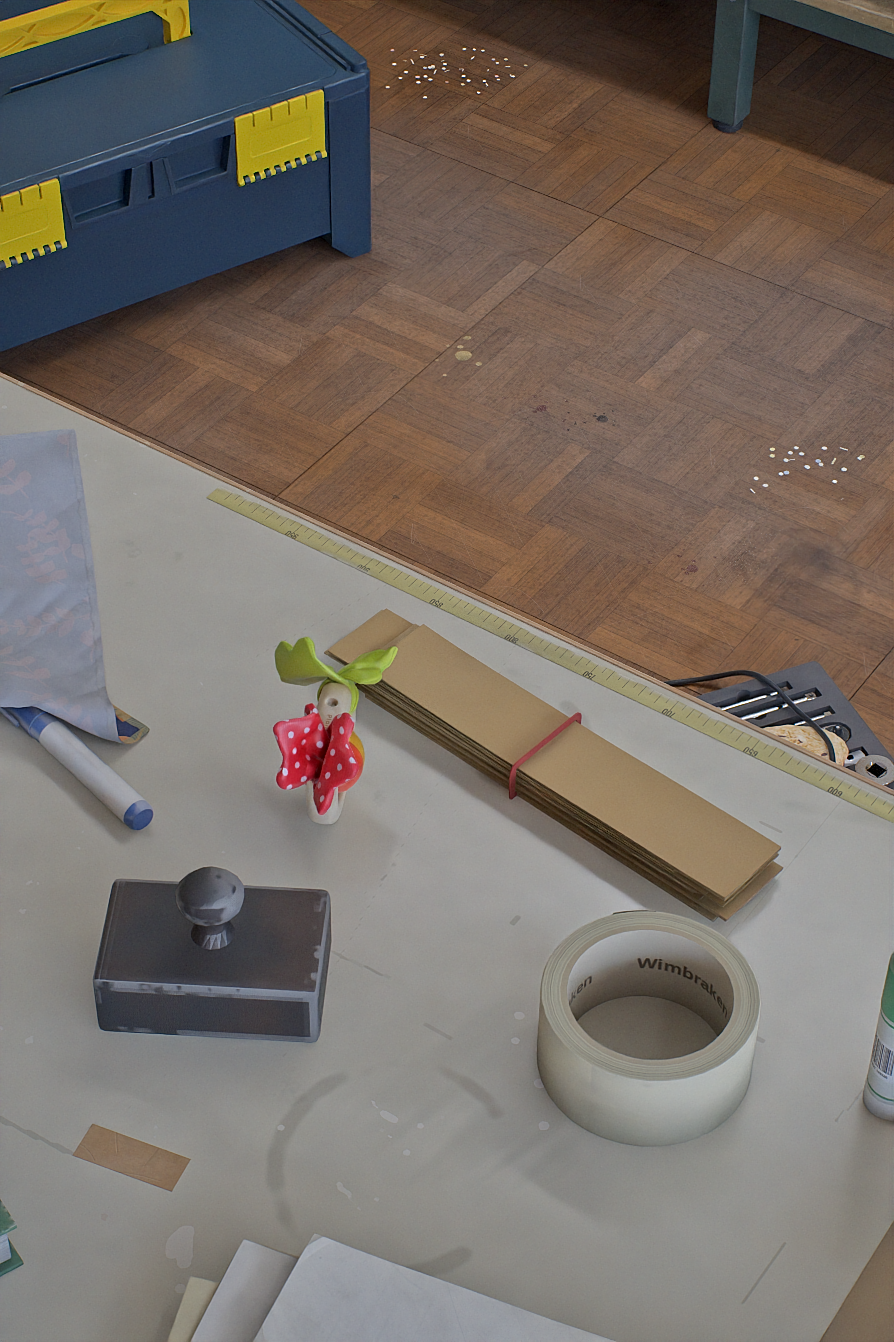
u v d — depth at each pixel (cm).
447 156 316.7
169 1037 123.3
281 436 277.3
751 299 296.1
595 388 283.9
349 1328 109.6
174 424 278.5
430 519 267.8
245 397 282.0
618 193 311.3
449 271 299.4
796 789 135.5
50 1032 123.4
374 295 295.8
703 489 271.8
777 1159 118.7
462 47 335.0
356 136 290.4
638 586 260.8
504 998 125.3
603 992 124.6
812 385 284.7
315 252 301.8
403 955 127.1
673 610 258.3
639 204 309.7
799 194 311.6
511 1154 118.7
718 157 317.2
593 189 311.9
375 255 301.5
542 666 141.9
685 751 137.4
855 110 325.3
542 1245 115.2
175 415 279.6
